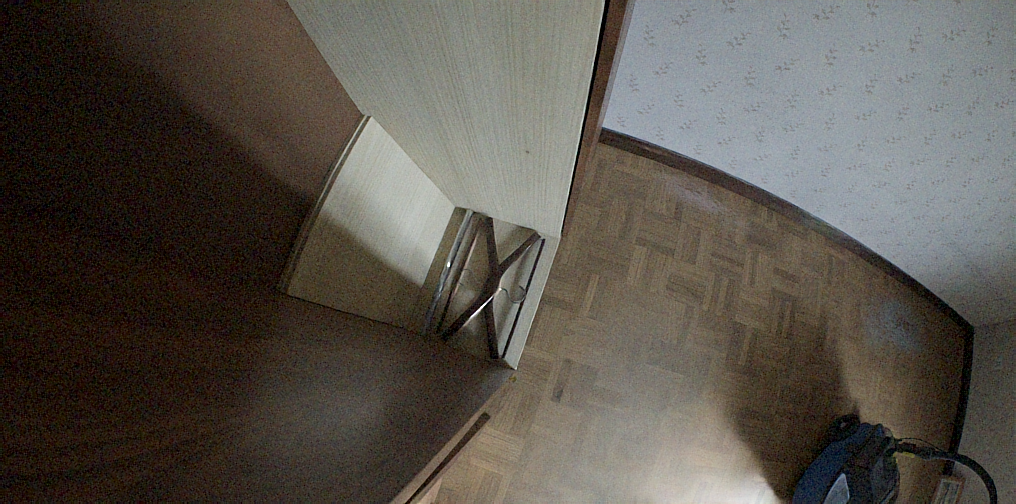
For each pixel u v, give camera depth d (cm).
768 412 107.9
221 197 41.0
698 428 108.2
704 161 121.2
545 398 112.7
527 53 41.4
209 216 39.6
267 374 19.1
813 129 78.6
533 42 39.1
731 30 63.8
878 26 36.2
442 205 109.5
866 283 117.8
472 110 59.0
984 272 63.3
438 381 44.4
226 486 7.2
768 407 108.3
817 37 51.0
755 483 101.2
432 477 37.9
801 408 107.1
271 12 34.2
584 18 32.8
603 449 108.0
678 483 103.6
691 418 109.2
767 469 102.2
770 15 53.5
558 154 65.1
